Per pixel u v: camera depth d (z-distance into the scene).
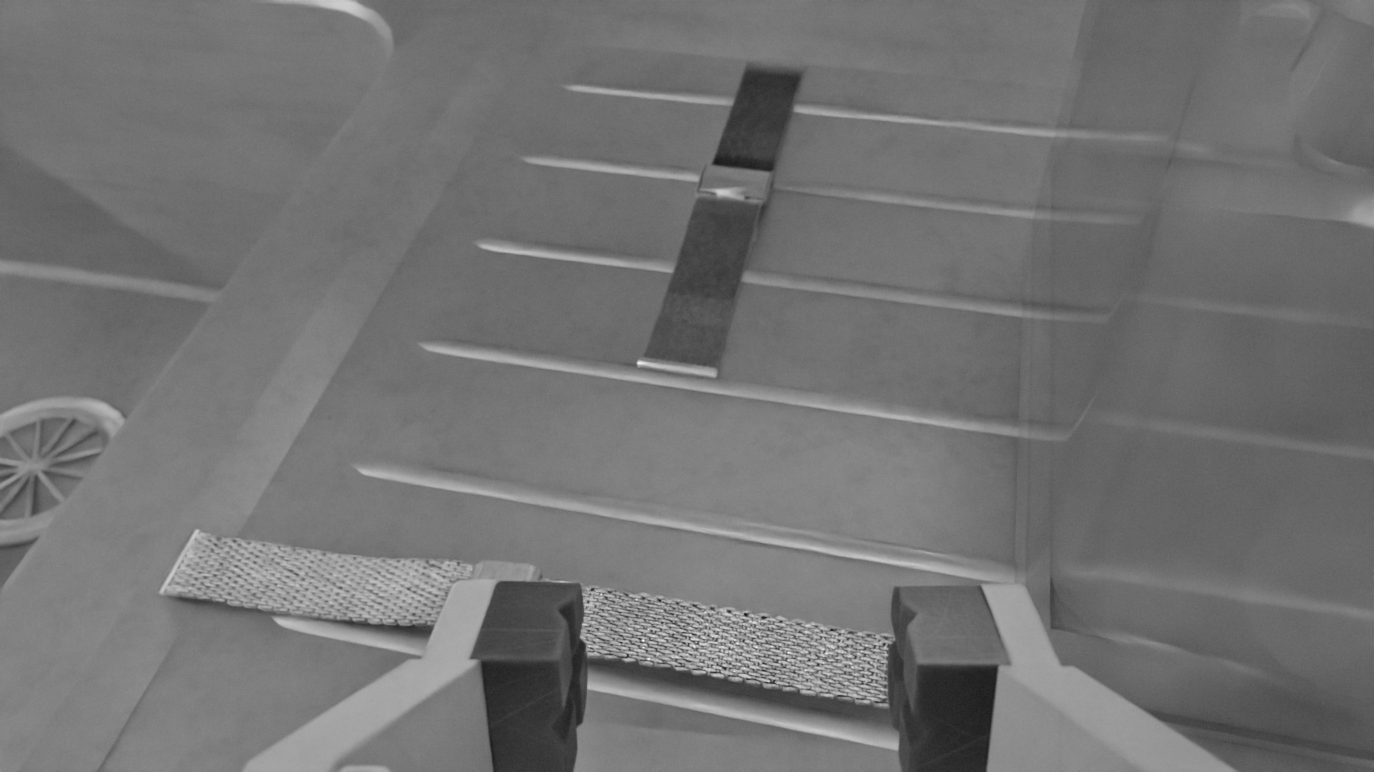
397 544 0.262
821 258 0.326
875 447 0.276
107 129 0.507
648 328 0.308
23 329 0.558
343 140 0.365
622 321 0.311
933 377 0.292
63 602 0.247
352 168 0.355
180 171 0.515
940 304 0.310
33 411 0.516
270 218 0.523
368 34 0.431
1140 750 0.095
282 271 0.322
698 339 0.302
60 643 0.240
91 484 0.270
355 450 0.282
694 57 0.403
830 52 0.397
